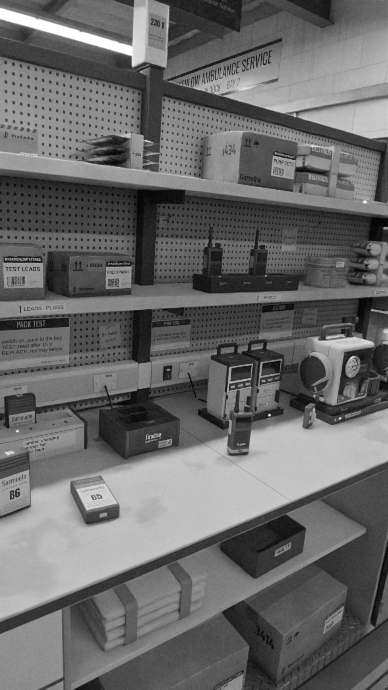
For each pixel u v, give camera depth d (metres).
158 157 1.453
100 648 1.109
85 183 1.346
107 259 1.245
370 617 1.686
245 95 4.271
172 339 1.703
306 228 1.975
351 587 1.728
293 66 3.795
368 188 2.153
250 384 1.512
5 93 1.197
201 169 1.602
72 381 1.457
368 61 3.258
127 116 1.404
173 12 1.456
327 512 1.729
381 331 1.871
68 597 0.789
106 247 1.469
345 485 1.233
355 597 1.717
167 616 1.184
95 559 0.868
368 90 3.230
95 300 1.170
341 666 1.679
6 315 1.051
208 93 1.522
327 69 3.537
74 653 1.090
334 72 3.491
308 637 1.493
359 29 3.285
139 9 1.353
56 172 1.067
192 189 1.291
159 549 0.908
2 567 0.829
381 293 1.898
